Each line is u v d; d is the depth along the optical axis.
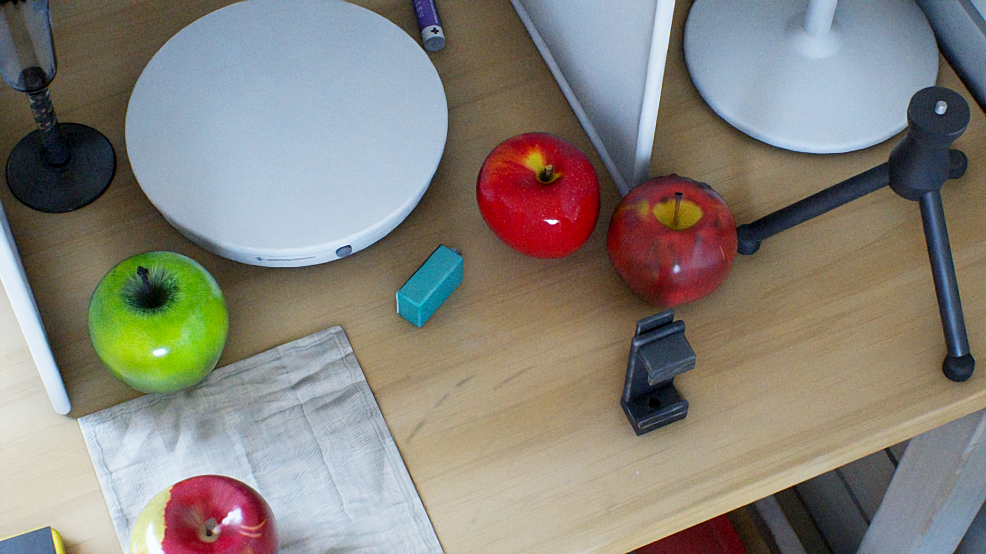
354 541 0.992
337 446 1.023
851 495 1.636
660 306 1.061
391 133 1.093
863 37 1.170
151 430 1.028
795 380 1.054
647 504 1.009
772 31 1.170
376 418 1.034
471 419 1.036
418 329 1.068
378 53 1.126
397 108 1.103
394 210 1.062
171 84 1.110
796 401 1.047
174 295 0.994
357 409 1.037
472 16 1.200
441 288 1.060
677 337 0.983
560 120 1.154
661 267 1.026
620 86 1.062
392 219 1.065
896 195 1.127
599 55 1.079
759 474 1.021
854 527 1.652
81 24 1.190
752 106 1.145
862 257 1.102
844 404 1.046
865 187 1.033
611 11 1.033
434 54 1.182
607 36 1.054
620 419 1.038
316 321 1.070
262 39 1.131
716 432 1.035
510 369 1.055
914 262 1.100
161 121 1.095
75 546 0.989
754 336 1.070
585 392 1.047
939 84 1.176
